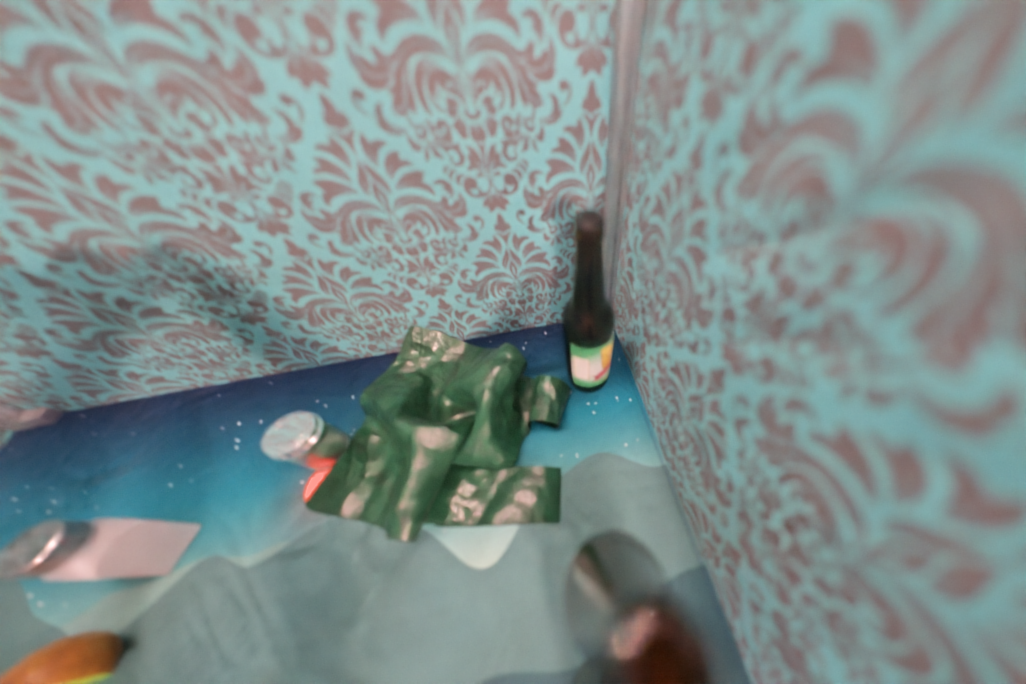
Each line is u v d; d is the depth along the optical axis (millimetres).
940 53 78
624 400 413
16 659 256
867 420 115
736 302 178
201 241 279
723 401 212
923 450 99
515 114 260
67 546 236
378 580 290
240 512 325
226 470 352
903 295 96
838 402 125
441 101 241
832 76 104
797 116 119
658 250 271
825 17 103
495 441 333
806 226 124
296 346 406
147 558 277
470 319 446
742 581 234
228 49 195
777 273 144
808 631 170
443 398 373
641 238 306
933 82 80
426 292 387
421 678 251
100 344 335
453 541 310
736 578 243
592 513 327
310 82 215
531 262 390
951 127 79
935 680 108
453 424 344
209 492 337
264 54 200
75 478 345
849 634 142
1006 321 76
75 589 284
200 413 397
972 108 75
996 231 75
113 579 289
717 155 170
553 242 374
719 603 282
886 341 103
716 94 161
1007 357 77
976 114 74
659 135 230
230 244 287
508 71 237
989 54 70
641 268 322
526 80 244
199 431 381
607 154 304
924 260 89
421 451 310
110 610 275
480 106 250
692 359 246
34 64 182
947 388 90
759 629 223
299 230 292
